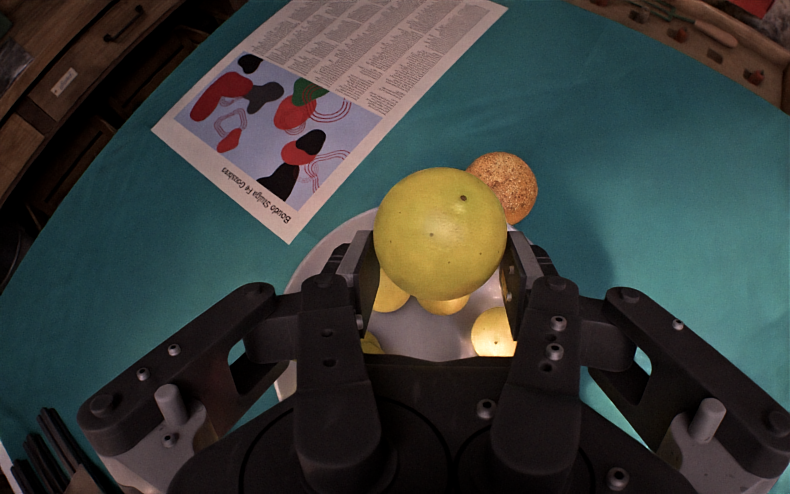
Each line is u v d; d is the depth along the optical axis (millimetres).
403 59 463
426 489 51
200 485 51
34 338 397
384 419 64
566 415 51
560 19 461
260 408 336
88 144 1370
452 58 454
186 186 439
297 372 67
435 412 65
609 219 356
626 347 91
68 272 423
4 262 1059
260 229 402
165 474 59
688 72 408
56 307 407
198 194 431
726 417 55
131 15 806
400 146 415
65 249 437
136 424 64
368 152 417
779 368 277
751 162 354
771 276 308
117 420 60
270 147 439
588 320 93
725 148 365
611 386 91
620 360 93
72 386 366
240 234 403
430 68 451
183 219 422
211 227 412
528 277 107
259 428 62
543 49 444
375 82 454
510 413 53
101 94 1314
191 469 54
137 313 387
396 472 53
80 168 1256
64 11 701
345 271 114
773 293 302
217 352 84
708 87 397
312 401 57
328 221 394
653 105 396
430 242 113
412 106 433
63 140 1264
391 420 64
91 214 450
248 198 418
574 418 51
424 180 119
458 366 77
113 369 368
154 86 1357
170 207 431
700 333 304
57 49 672
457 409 65
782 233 321
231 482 52
